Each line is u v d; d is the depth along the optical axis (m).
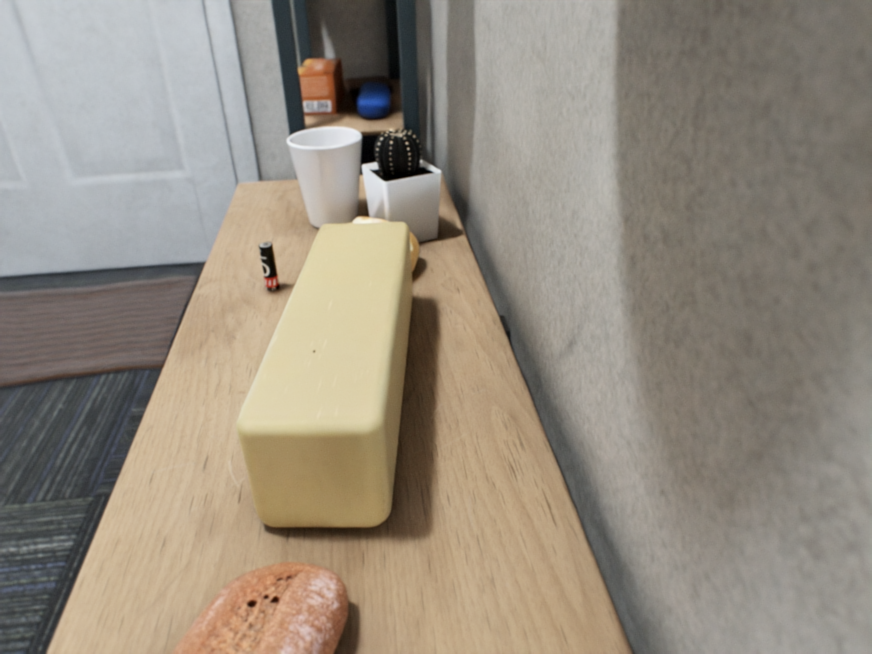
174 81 1.514
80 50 1.463
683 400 0.286
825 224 0.188
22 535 0.981
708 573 0.276
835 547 0.195
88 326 1.486
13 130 1.531
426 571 0.373
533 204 0.515
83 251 1.702
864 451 0.180
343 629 0.343
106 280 1.693
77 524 0.996
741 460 0.243
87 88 1.505
